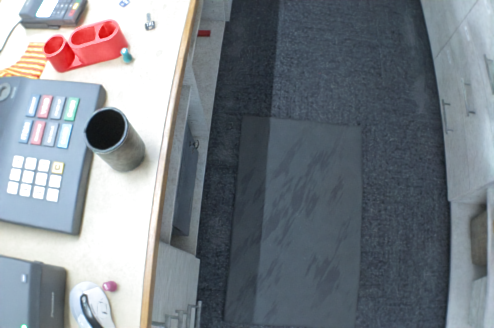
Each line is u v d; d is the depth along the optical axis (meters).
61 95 0.683
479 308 1.228
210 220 1.583
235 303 1.477
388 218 1.581
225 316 1.461
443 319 1.442
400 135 1.692
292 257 1.531
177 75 0.744
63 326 0.593
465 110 1.376
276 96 1.744
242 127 1.692
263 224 1.571
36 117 0.662
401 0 1.938
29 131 0.648
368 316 1.461
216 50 1.682
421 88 1.767
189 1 0.801
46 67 0.757
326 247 1.542
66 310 0.610
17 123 0.652
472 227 1.419
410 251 1.538
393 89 1.762
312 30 1.856
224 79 1.770
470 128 1.331
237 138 1.685
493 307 1.079
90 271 0.633
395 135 1.692
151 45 0.766
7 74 0.690
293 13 1.888
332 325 1.447
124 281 0.629
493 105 1.153
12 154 0.635
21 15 0.737
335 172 1.634
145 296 0.622
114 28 0.729
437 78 1.657
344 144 1.670
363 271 1.517
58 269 0.596
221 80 1.769
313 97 1.744
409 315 1.455
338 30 1.859
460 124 1.420
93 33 0.729
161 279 0.801
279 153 1.658
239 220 1.575
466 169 1.351
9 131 0.639
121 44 0.733
